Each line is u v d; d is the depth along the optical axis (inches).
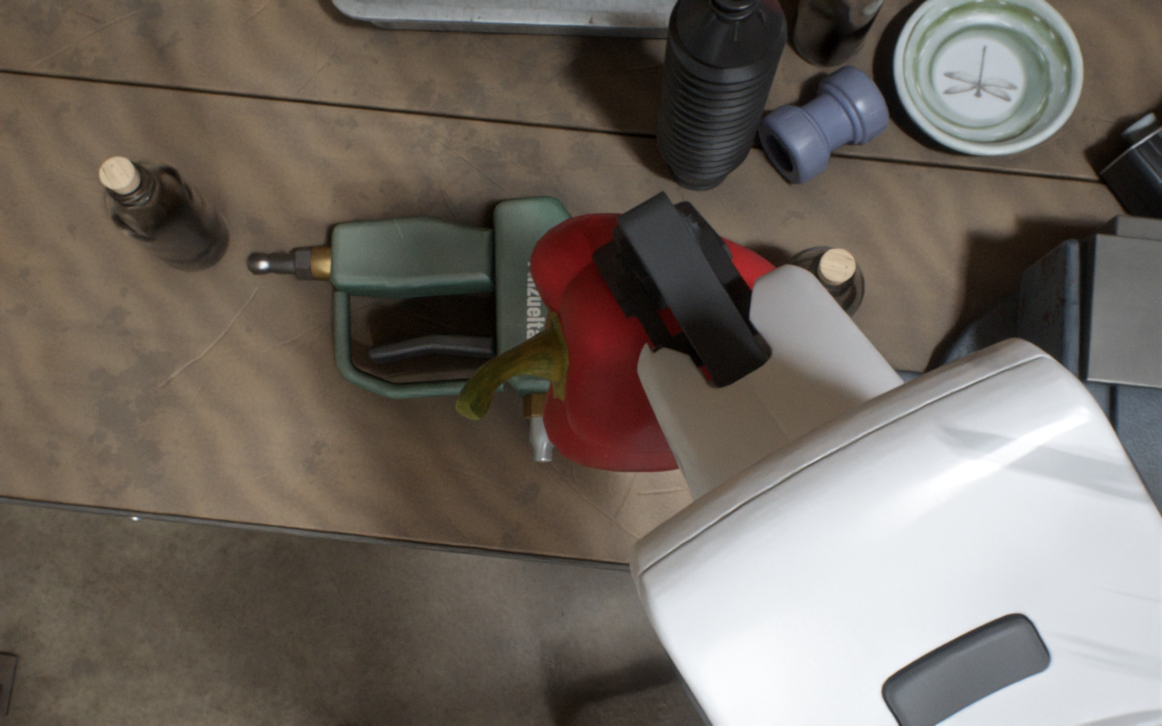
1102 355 20.23
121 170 20.71
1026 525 5.93
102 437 24.08
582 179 24.78
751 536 5.99
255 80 25.13
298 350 24.31
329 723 57.87
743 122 20.64
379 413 24.11
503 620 58.51
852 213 24.64
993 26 24.78
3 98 25.10
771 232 24.59
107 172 20.72
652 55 25.15
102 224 24.71
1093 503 5.93
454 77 25.11
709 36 18.20
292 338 24.34
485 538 23.75
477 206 24.71
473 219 24.67
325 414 24.12
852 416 6.27
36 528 59.28
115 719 57.96
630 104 25.00
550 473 23.92
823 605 5.98
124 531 59.23
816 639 6.02
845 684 6.09
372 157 24.87
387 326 24.37
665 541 6.30
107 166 20.73
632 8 25.17
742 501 6.16
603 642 58.33
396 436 24.05
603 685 58.04
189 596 58.77
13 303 24.48
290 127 24.98
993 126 24.50
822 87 23.88
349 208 24.72
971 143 24.03
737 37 18.08
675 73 19.44
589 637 58.37
